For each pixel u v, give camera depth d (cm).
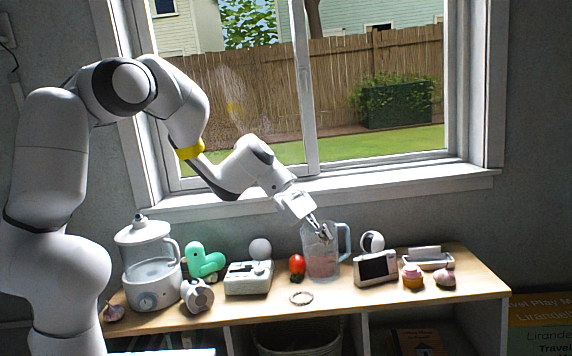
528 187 130.1
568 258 137.1
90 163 128.2
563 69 119.9
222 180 97.8
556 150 126.7
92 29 117.1
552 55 118.8
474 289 104.8
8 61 119.6
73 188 64.4
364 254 123.3
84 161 66.8
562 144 126.2
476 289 104.7
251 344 139.9
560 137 125.6
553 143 126.1
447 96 136.9
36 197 61.2
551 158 127.4
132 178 127.9
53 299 58.4
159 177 138.8
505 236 134.9
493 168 126.9
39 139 61.5
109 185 130.2
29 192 60.9
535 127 124.7
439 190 129.2
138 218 111.0
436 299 103.3
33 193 61.0
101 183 130.1
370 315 140.7
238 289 114.5
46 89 63.9
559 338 121.4
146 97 68.9
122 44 119.3
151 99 70.8
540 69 119.9
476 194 130.8
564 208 132.1
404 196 129.8
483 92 122.1
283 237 135.1
